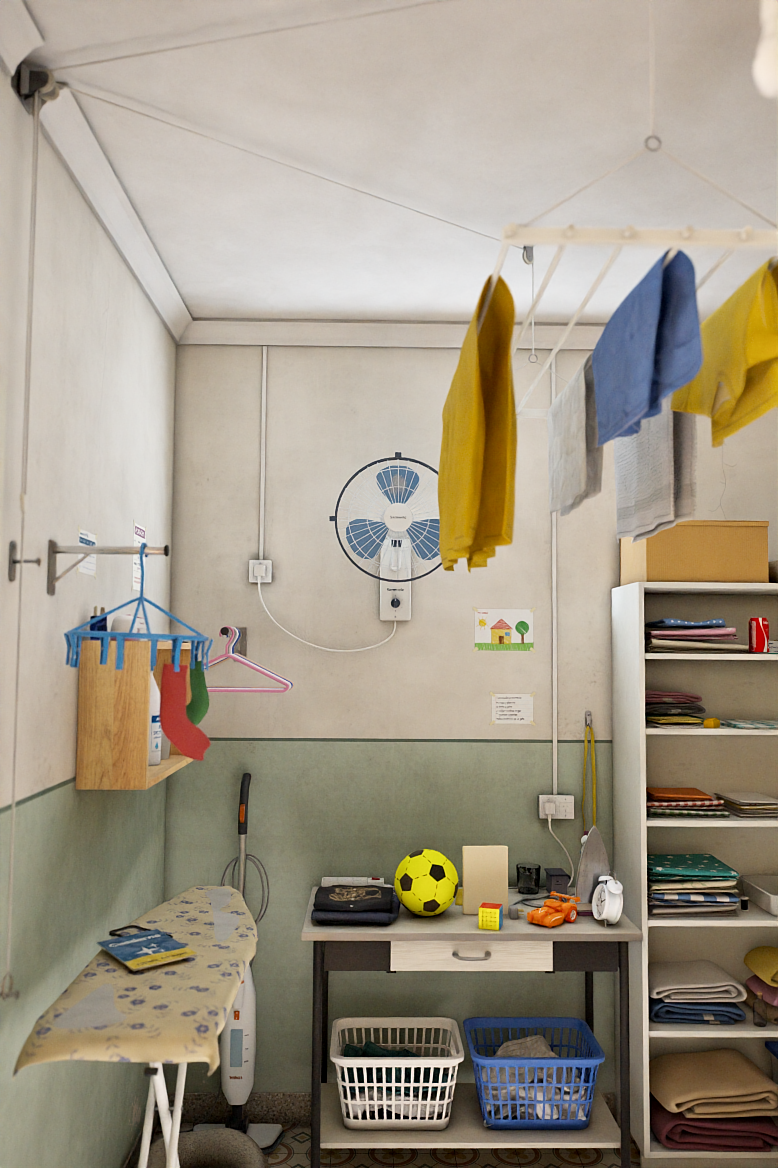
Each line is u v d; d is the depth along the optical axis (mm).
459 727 3340
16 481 1886
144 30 1800
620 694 3241
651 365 1650
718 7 1723
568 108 2046
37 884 2027
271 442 3397
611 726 3350
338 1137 2812
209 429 3397
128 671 2302
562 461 2396
